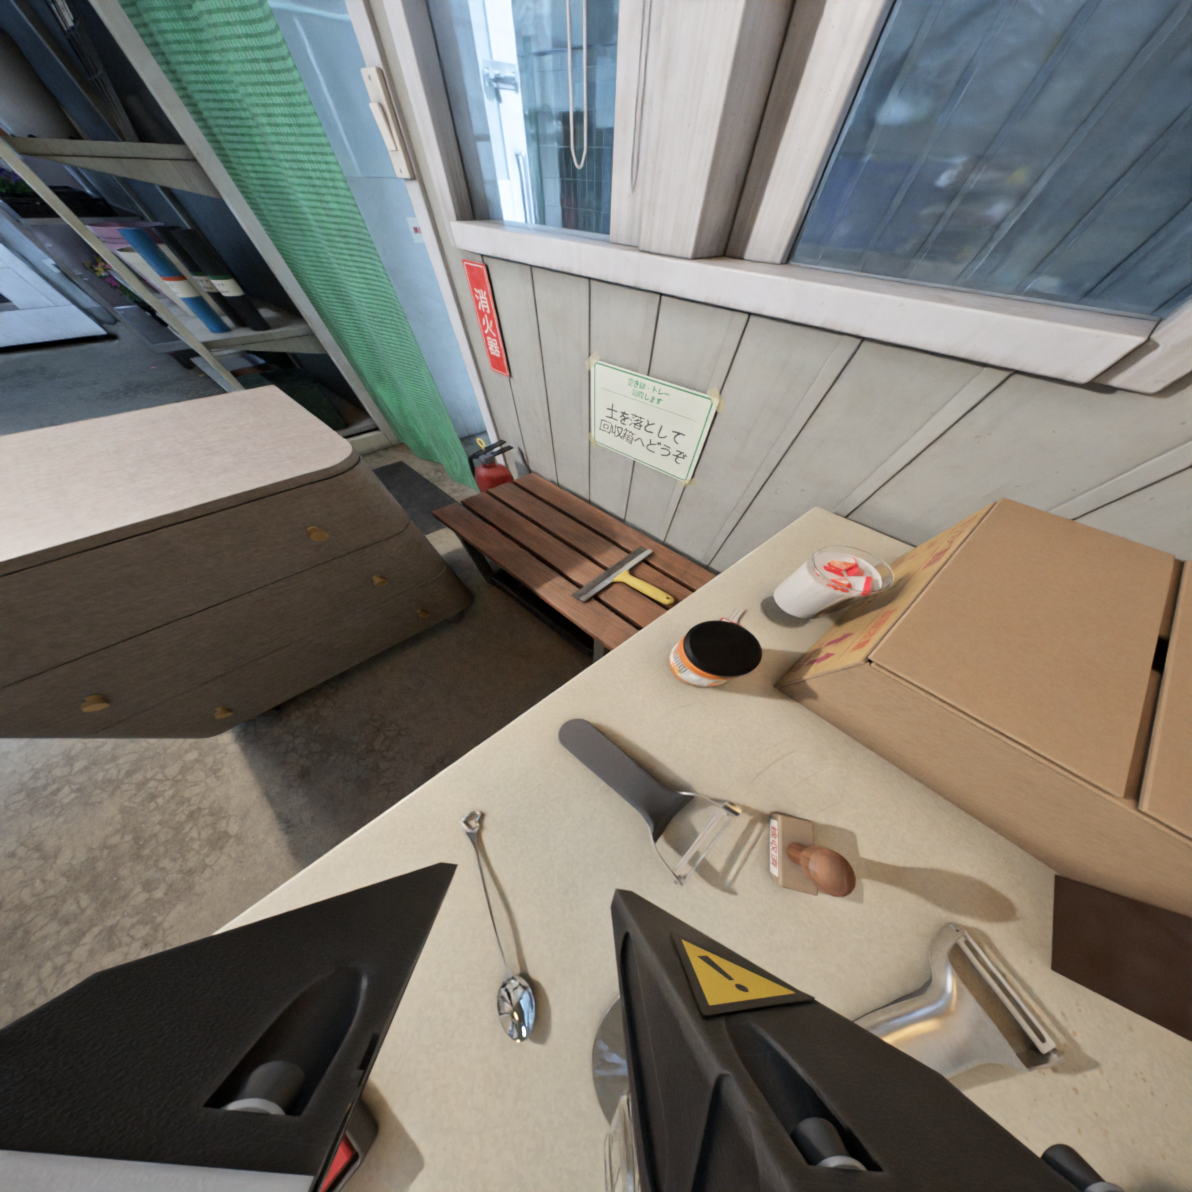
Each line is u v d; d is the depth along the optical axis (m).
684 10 0.297
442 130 0.530
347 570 0.673
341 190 0.701
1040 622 0.247
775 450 0.542
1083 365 0.287
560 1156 0.177
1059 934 0.232
